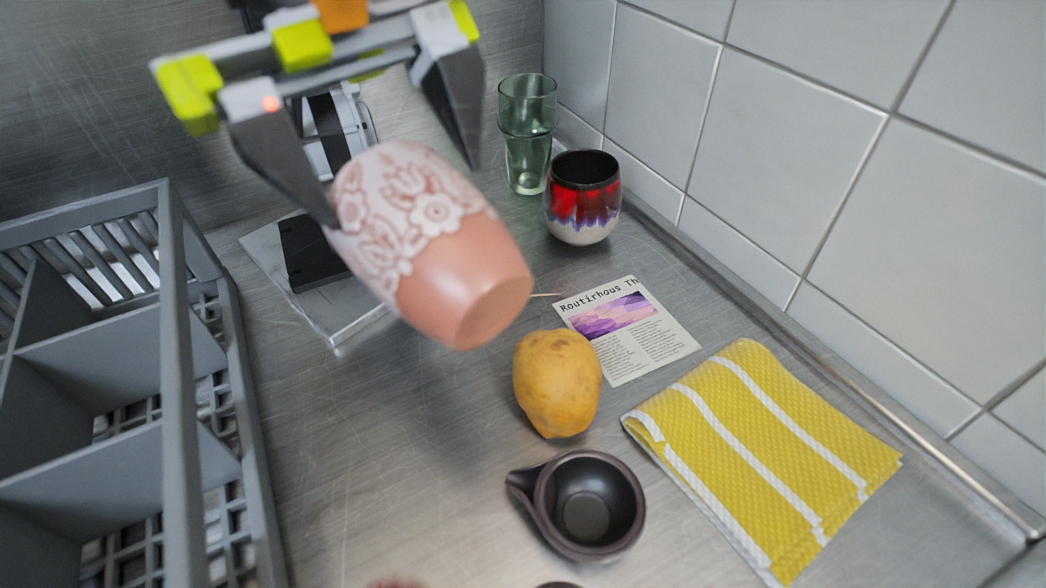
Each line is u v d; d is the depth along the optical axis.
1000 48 0.272
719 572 0.333
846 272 0.403
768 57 0.396
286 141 0.229
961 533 0.340
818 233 0.413
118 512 0.353
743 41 0.410
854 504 0.354
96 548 0.370
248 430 0.396
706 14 0.432
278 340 0.499
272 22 0.222
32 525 0.323
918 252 0.349
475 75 0.267
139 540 0.372
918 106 0.316
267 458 0.411
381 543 0.360
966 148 0.303
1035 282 0.296
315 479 0.396
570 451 0.359
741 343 0.445
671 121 0.518
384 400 0.443
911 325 0.372
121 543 0.372
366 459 0.405
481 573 0.342
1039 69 0.262
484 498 0.377
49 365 0.385
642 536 0.352
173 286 0.354
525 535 0.357
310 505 0.382
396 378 0.458
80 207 0.435
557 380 0.368
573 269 0.541
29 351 0.371
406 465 0.399
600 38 0.571
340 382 0.459
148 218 0.466
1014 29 0.265
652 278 0.524
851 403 0.411
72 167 0.527
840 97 0.358
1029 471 0.337
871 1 0.319
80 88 0.488
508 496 0.377
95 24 0.464
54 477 0.308
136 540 0.372
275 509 0.378
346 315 0.495
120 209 0.449
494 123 0.723
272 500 0.380
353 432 0.423
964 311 0.336
